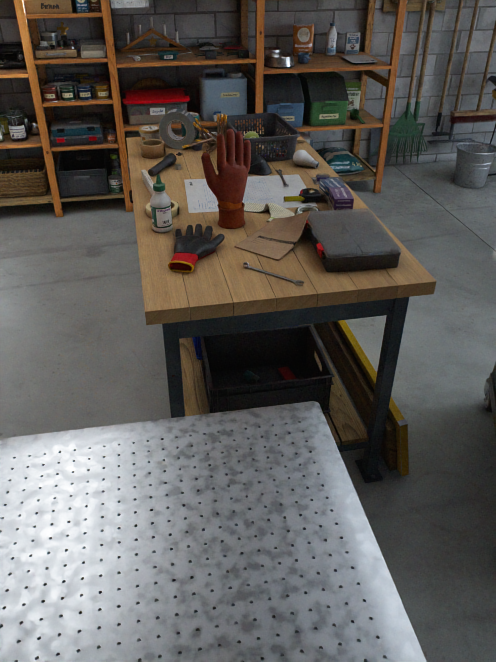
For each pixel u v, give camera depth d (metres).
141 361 2.504
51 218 3.710
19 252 3.326
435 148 4.550
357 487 1.949
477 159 4.016
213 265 1.584
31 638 0.748
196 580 0.815
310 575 0.821
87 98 3.390
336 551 0.853
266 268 1.571
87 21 3.608
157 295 1.456
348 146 4.400
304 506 0.919
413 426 2.186
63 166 3.943
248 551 0.852
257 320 1.543
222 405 1.872
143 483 0.955
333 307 1.569
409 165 4.544
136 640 0.746
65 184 3.642
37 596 0.794
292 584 0.810
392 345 1.681
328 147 4.206
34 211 3.798
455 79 4.276
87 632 0.754
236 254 1.637
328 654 0.733
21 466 0.984
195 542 0.865
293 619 0.769
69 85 3.376
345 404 2.018
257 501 0.926
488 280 3.083
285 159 2.283
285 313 1.548
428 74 4.216
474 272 3.153
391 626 0.762
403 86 4.228
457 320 2.771
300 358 2.185
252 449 1.018
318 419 1.080
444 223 3.667
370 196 4.026
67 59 3.249
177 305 1.418
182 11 3.681
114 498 0.930
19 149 3.945
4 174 3.584
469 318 2.785
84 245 3.401
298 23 3.854
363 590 0.803
